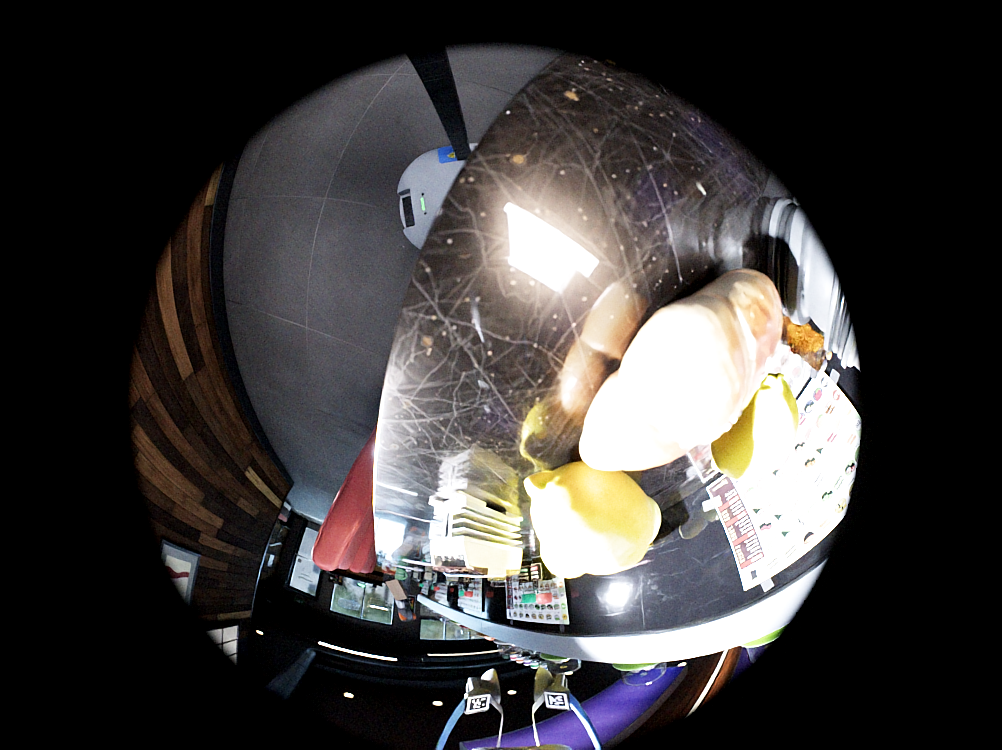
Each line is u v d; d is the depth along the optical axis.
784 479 0.105
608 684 0.950
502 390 0.101
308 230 0.435
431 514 0.224
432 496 0.186
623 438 0.071
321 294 0.633
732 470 0.086
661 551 0.278
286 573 2.499
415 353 0.086
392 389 0.099
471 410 0.110
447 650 3.026
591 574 0.394
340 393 1.000
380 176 0.368
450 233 0.055
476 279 0.067
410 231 0.426
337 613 2.594
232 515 0.751
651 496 0.229
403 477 0.161
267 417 1.133
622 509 0.094
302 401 1.031
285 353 0.792
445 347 0.085
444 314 0.075
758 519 0.127
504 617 0.557
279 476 1.625
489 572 0.146
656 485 0.202
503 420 0.115
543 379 0.097
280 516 2.415
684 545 0.241
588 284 0.067
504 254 0.061
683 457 0.161
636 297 0.068
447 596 1.054
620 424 0.072
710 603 0.126
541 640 0.360
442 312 0.075
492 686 0.068
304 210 0.370
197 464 0.433
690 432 0.053
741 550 0.131
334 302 0.668
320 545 0.268
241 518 0.870
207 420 0.546
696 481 0.224
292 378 0.906
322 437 1.275
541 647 0.342
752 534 0.126
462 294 0.070
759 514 0.129
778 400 0.052
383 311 0.726
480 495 0.182
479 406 0.108
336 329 0.752
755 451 0.066
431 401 0.105
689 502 0.274
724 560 0.153
